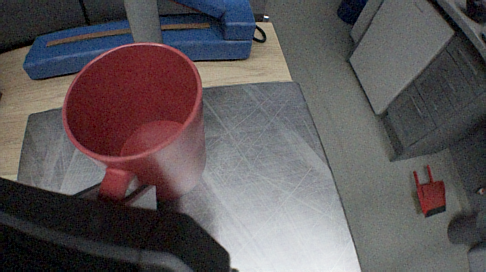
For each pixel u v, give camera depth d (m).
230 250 0.174
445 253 1.132
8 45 0.354
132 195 0.106
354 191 1.251
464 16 0.762
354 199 1.228
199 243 0.063
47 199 0.059
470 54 0.767
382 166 1.358
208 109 0.232
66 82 0.336
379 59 1.382
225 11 0.346
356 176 1.297
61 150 0.185
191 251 0.057
